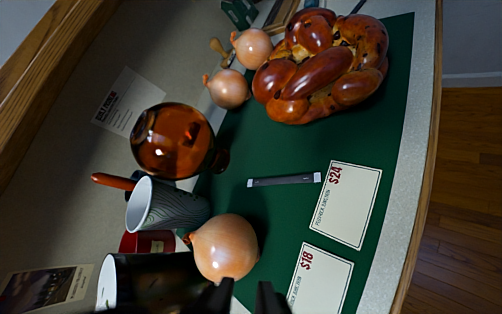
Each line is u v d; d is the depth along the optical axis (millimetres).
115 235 373
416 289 619
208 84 303
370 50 162
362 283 138
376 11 238
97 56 295
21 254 250
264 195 233
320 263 162
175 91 433
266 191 233
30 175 249
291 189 213
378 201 155
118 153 357
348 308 136
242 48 297
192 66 455
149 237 275
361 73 159
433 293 583
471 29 545
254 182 243
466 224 600
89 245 332
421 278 624
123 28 317
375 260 141
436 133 147
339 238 161
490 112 665
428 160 144
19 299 255
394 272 130
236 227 175
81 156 305
